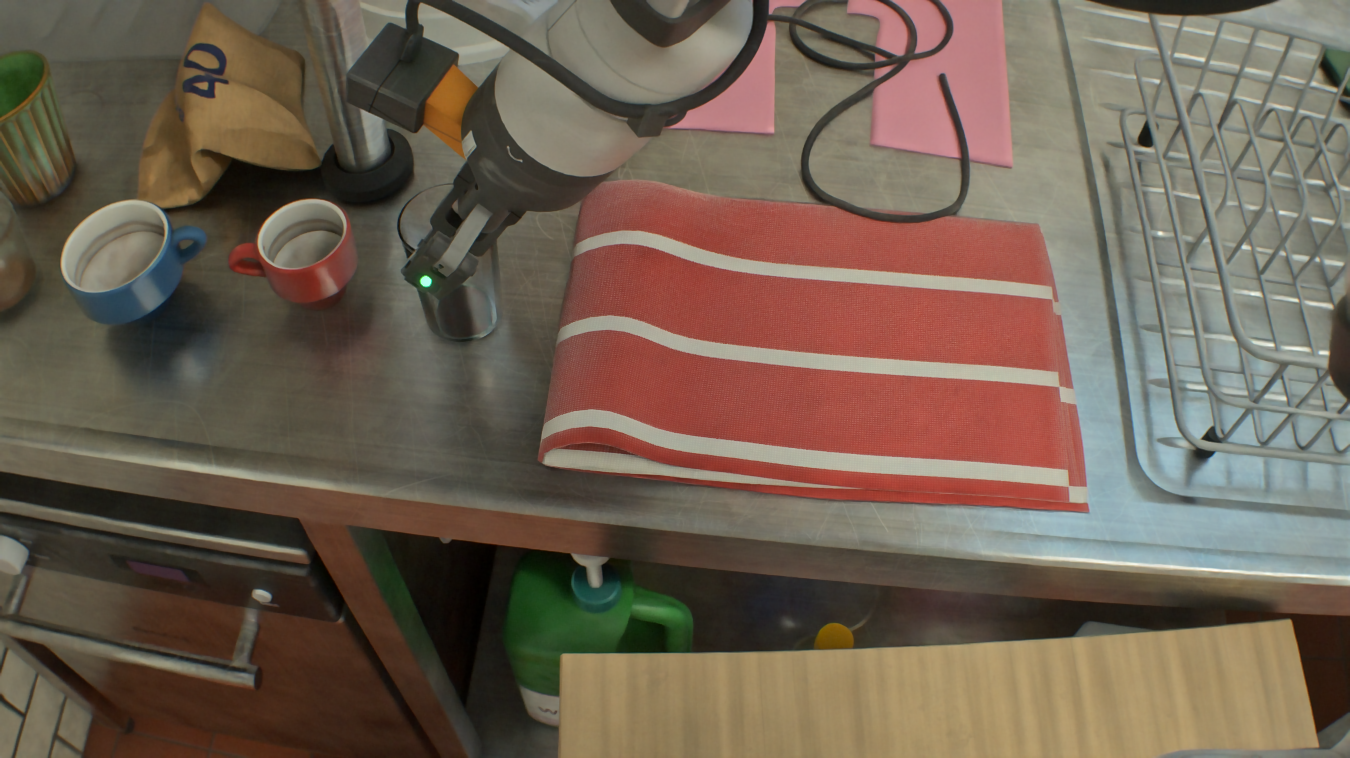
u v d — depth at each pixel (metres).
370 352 0.686
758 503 0.635
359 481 0.634
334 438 0.651
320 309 0.698
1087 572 0.623
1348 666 1.512
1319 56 0.733
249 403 0.663
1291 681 0.614
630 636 1.167
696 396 0.665
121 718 1.380
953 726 0.602
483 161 0.512
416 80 0.522
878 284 0.717
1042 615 1.351
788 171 0.778
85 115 0.812
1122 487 0.645
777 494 0.638
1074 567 0.619
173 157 0.769
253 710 1.198
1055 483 0.638
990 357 0.685
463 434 0.655
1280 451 0.638
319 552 0.767
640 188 0.738
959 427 0.657
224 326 0.695
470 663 1.429
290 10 0.880
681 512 0.629
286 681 1.079
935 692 0.613
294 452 0.645
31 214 0.752
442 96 0.528
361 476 0.636
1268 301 0.705
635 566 1.379
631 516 0.628
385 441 0.651
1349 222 0.785
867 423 0.657
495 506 0.630
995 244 0.738
